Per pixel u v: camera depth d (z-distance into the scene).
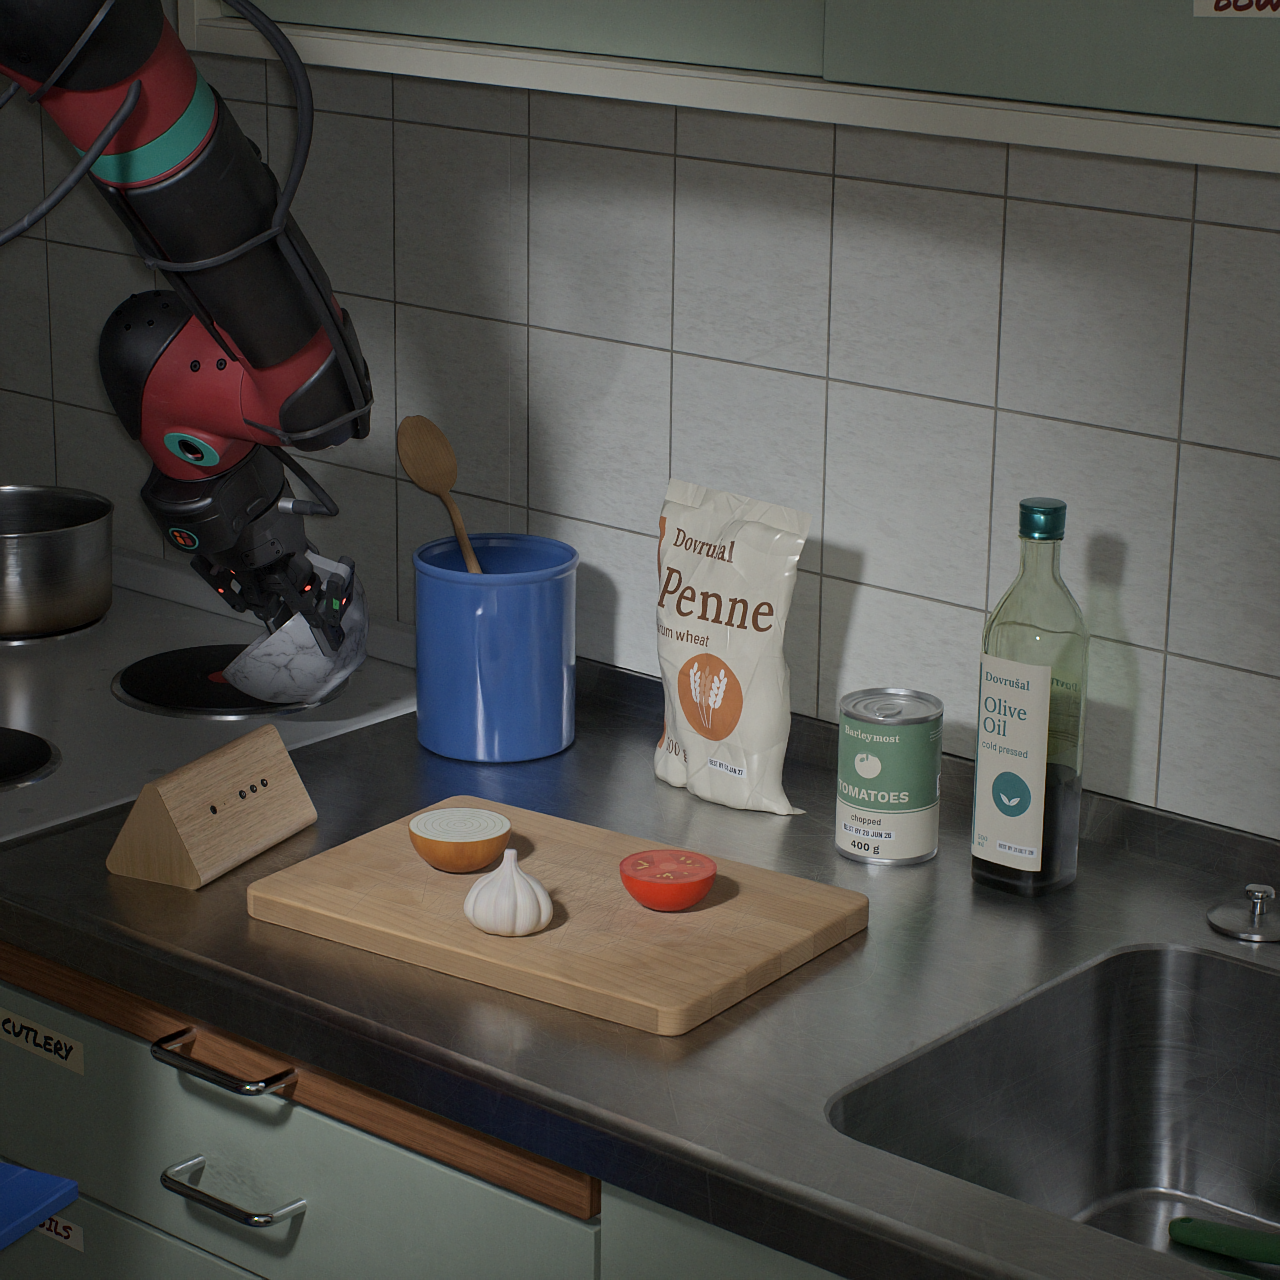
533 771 2.371
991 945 2.045
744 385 2.362
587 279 2.444
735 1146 1.752
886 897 2.126
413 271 2.567
